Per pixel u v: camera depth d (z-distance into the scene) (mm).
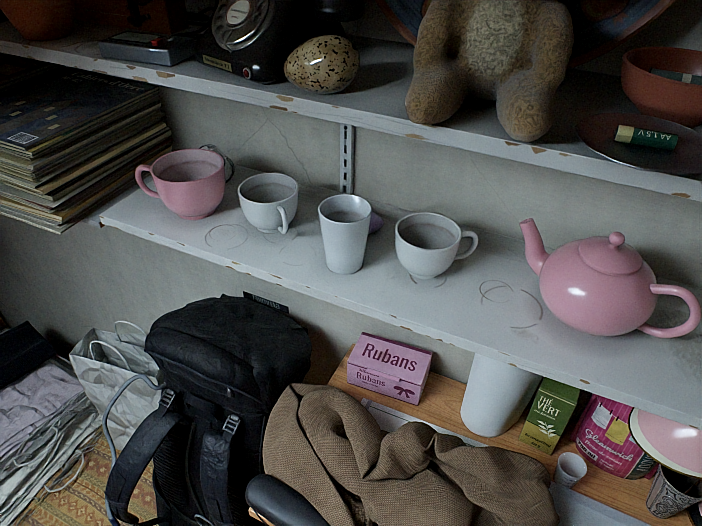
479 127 476
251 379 899
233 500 1074
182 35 683
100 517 1416
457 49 470
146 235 794
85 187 822
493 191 772
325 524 778
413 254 665
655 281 592
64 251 1486
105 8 723
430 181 810
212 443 975
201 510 1172
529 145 450
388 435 821
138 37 620
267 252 750
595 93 551
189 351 899
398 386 974
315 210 839
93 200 852
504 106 442
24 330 1675
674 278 725
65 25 678
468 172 772
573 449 921
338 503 775
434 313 656
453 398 1005
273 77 544
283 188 809
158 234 781
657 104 453
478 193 785
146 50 593
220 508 993
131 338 1358
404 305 667
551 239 776
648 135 433
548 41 424
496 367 819
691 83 465
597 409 844
